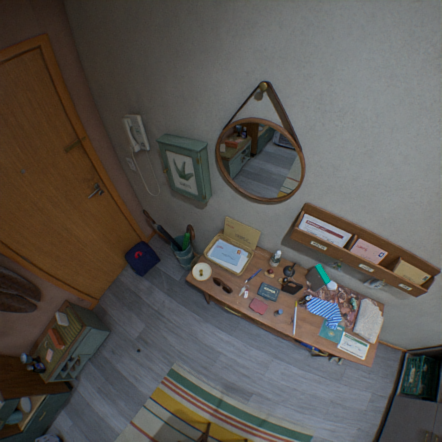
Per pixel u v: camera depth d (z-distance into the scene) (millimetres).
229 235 1173
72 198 1097
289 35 305
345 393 1004
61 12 378
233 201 962
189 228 1204
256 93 488
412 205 414
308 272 1017
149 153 1045
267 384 1187
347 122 401
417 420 420
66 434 694
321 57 311
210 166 858
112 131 1077
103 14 398
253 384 1198
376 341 699
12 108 484
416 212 416
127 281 1827
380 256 614
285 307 905
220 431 930
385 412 748
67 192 1042
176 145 757
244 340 1452
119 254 1775
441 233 375
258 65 414
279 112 499
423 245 457
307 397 1059
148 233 2093
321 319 840
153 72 587
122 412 988
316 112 435
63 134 846
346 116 390
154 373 1265
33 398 644
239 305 931
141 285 1802
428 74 170
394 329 937
